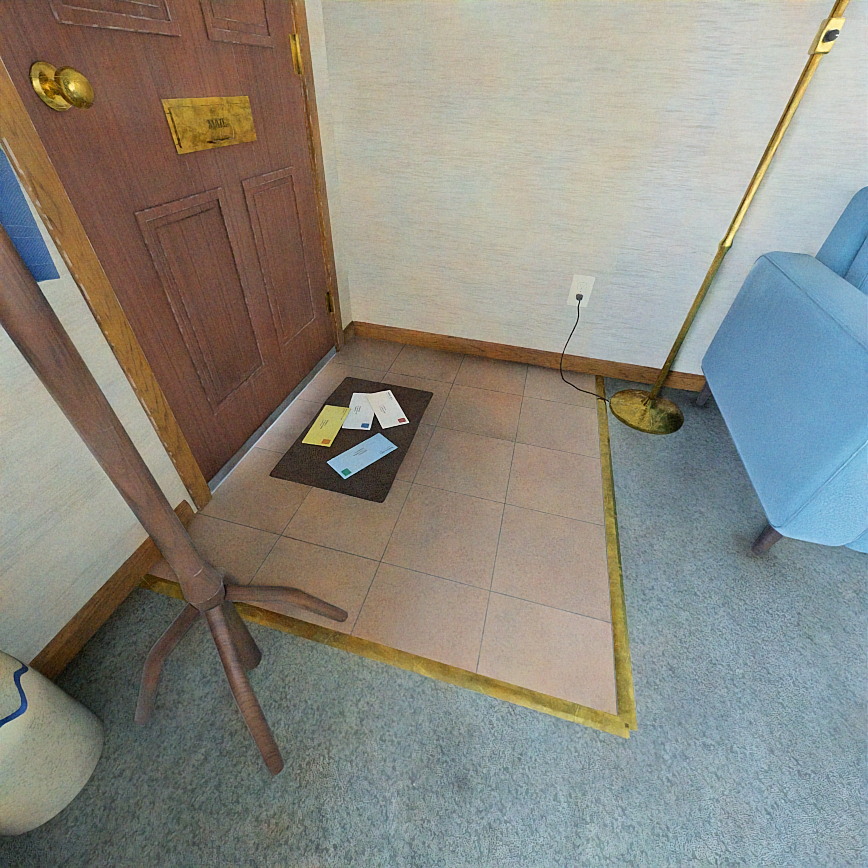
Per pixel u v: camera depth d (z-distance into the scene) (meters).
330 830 0.714
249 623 0.976
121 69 0.780
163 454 1.055
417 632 0.973
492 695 0.878
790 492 0.995
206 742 0.802
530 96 1.323
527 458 1.433
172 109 0.889
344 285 1.870
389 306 1.926
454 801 0.748
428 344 1.986
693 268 1.505
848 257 1.219
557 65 1.260
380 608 1.014
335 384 1.736
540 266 1.640
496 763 0.791
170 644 0.709
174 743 0.799
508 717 0.849
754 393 1.230
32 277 0.356
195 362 1.095
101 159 0.777
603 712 0.861
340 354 1.923
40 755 0.641
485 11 1.228
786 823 0.740
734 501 1.314
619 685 0.899
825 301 1.047
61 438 0.804
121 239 0.844
